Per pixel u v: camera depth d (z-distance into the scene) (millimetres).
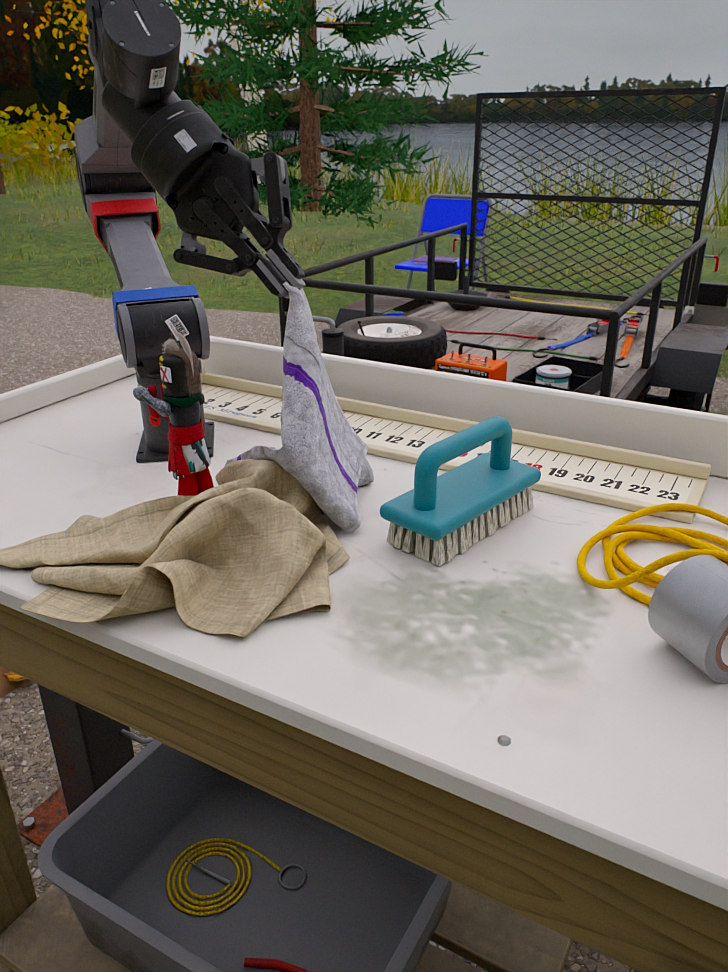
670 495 699
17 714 1759
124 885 1071
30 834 1455
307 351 637
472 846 457
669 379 2675
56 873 923
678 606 479
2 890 1006
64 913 1039
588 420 793
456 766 422
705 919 391
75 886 908
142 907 1041
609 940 430
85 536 643
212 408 918
